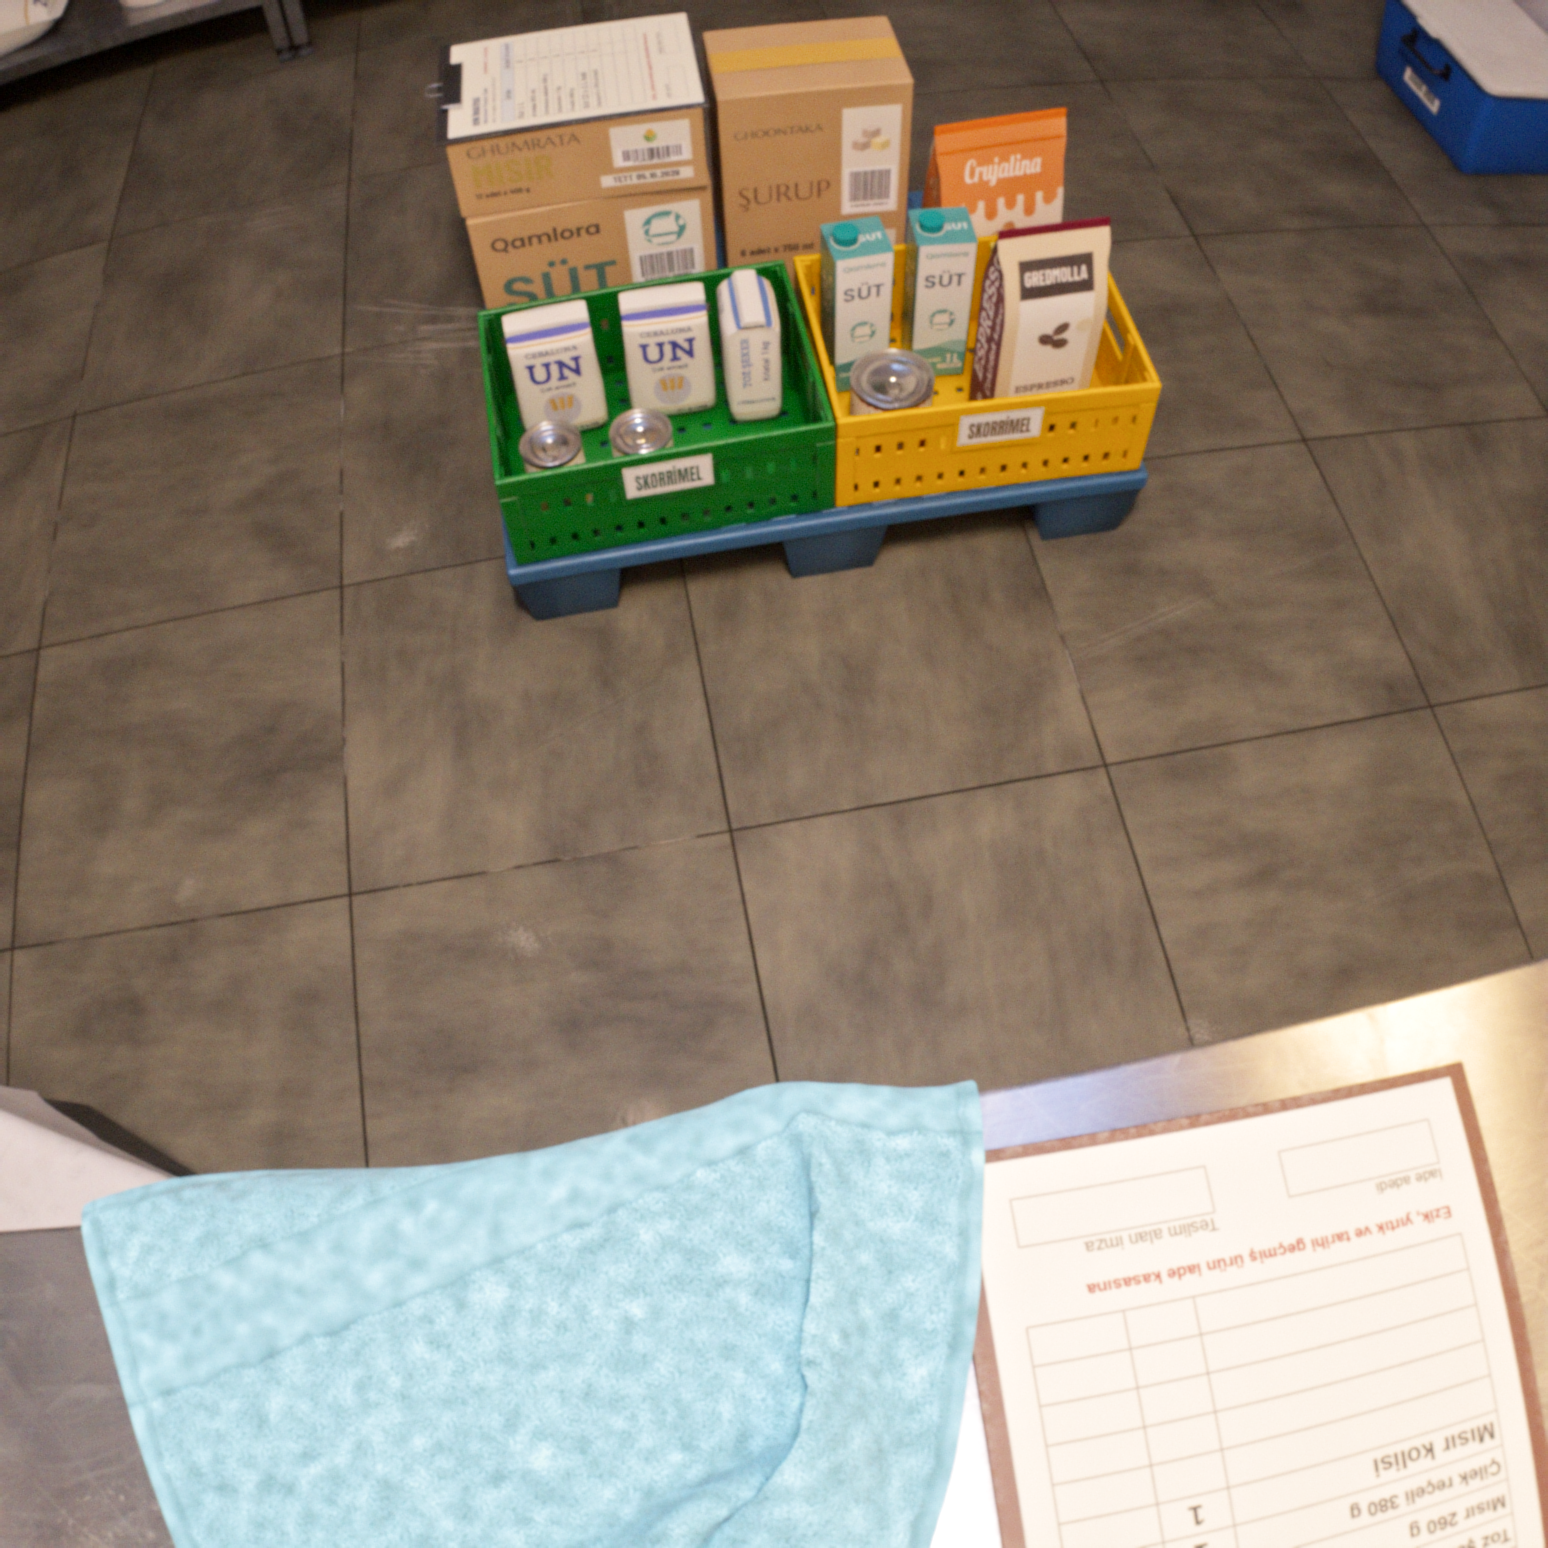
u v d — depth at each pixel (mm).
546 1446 479
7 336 2103
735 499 1615
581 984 1525
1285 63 2341
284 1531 462
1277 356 1948
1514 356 1953
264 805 1646
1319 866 1557
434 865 1600
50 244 2218
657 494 1578
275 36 2394
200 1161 1436
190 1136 1450
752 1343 496
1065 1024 1481
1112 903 1546
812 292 1848
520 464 1709
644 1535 445
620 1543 449
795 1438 477
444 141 1488
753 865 1586
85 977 1544
